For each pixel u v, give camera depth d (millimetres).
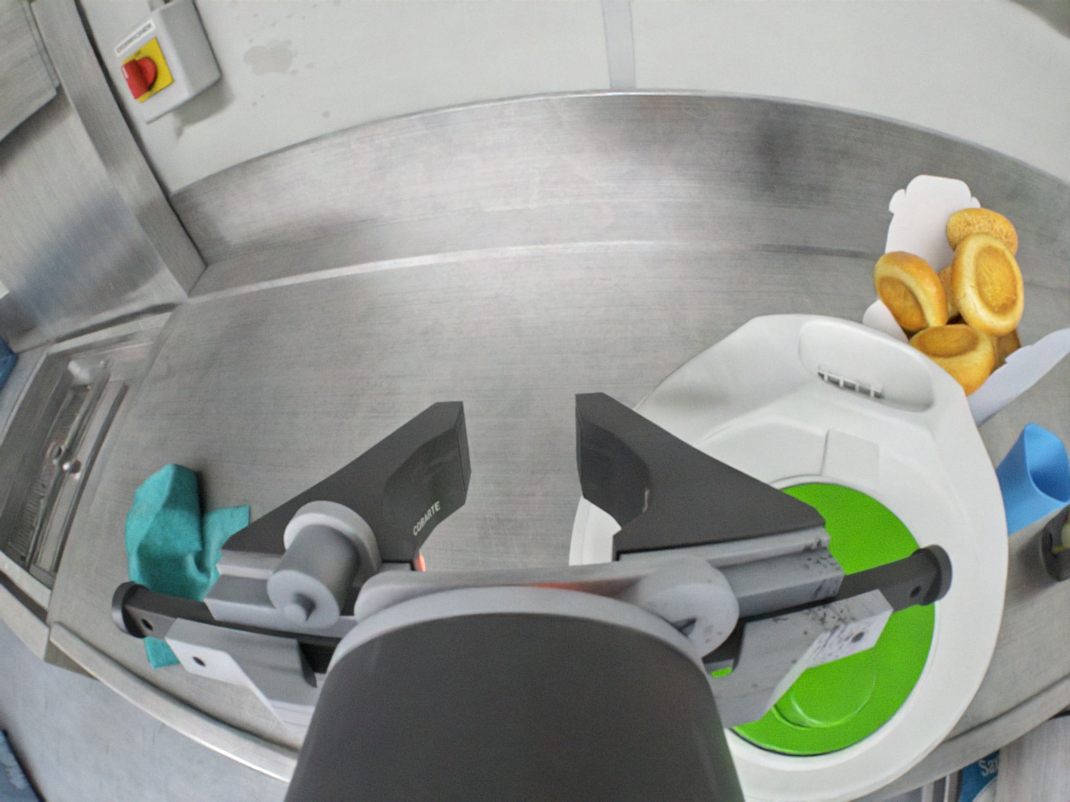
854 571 163
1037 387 320
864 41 323
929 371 194
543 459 384
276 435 442
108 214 479
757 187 505
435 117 476
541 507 361
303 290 576
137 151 467
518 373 439
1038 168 332
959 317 283
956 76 302
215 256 651
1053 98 230
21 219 449
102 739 902
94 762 835
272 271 600
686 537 81
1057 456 198
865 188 465
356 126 494
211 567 361
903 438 186
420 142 504
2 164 346
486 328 478
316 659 72
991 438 308
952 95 326
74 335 718
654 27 381
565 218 550
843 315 422
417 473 122
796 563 73
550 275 510
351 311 530
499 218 570
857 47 333
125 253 545
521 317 479
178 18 308
